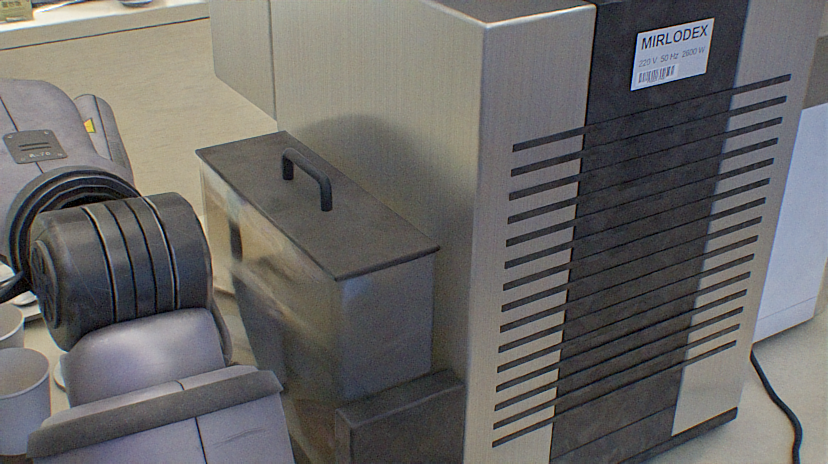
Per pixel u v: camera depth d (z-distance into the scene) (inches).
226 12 42.29
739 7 32.36
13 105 28.89
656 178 33.66
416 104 31.34
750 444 42.60
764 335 48.44
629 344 36.92
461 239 31.09
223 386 21.30
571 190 31.79
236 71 42.98
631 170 32.90
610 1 29.43
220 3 42.60
